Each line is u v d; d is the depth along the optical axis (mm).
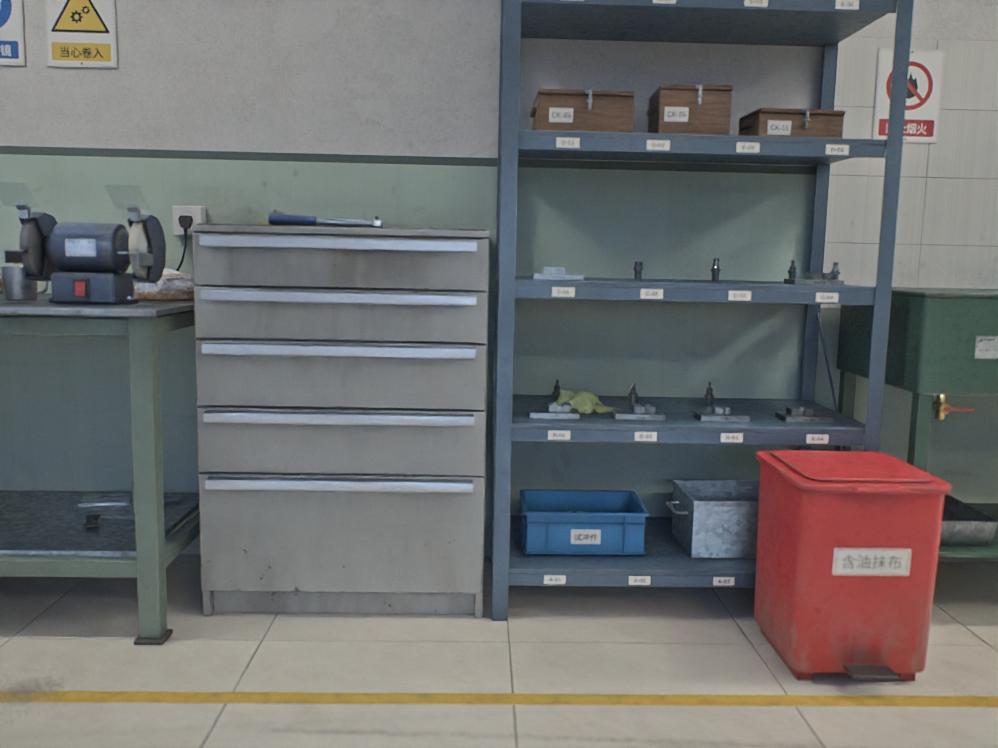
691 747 1676
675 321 2637
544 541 2328
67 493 2559
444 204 2571
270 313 2119
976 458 2720
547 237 2593
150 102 2509
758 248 2616
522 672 1965
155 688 1857
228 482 2135
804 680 1953
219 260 2099
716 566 2275
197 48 2494
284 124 2528
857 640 1917
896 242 2624
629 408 2435
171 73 2501
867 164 2592
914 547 1890
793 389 2675
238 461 2164
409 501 2190
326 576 2209
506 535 2209
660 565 2273
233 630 2150
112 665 1956
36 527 2242
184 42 2491
